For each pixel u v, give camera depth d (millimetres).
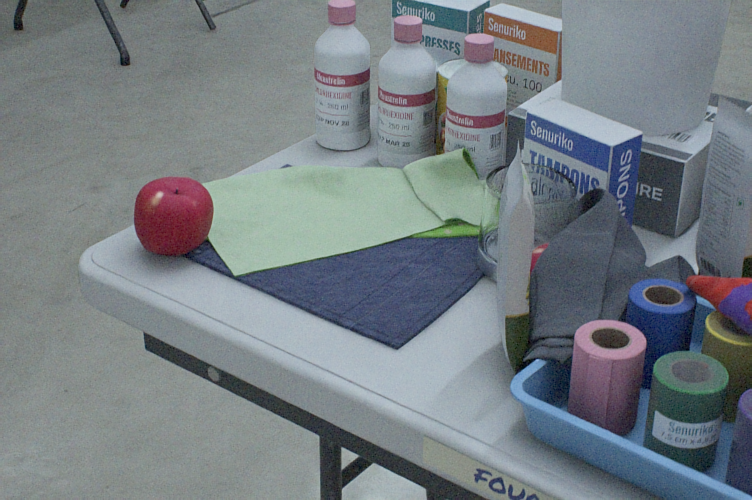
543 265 1084
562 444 970
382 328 1122
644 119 1272
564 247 1095
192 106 3438
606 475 956
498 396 1042
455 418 1016
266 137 3266
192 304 1163
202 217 1205
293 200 1327
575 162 1187
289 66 3697
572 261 1085
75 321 2506
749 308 963
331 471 1421
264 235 1261
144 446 2166
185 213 1192
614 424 982
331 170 1338
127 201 2952
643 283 1046
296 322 1138
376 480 2092
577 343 969
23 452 2151
